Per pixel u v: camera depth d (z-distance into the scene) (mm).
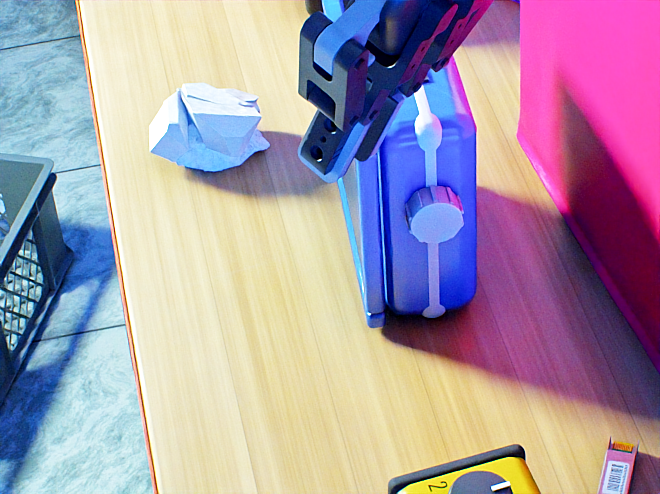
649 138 740
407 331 829
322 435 782
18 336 2103
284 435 783
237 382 810
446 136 751
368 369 811
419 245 792
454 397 794
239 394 804
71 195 2350
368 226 779
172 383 812
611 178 800
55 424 2030
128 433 2013
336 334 830
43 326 2158
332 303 847
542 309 834
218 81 992
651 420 775
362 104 647
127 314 854
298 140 945
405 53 641
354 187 893
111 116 973
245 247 882
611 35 752
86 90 2531
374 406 793
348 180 897
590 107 802
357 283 856
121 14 1051
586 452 764
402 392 799
